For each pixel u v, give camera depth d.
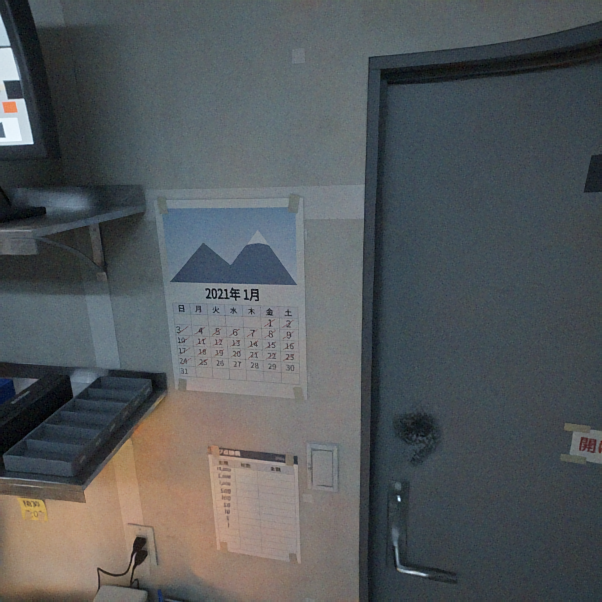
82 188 0.865
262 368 0.898
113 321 0.945
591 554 0.925
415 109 0.756
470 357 0.861
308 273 0.819
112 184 0.853
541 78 0.707
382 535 1.028
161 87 0.779
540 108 0.718
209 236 0.839
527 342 0.829
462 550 0.992
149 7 0.745
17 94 0.591
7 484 0.718
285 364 0.884
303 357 0.870
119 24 0.764
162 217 0.849
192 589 1.128
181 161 0.810
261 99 0.748
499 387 0.866
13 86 0.589
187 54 0.753
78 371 1.000
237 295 0.862
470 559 0.993
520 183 0.755
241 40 0.728
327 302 0.828
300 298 0.835
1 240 0.585
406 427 0.935
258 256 0.829
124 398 0.915
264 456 0.961
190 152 0.801
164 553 1.114
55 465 0.703
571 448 0.870
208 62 0.750
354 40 0.693
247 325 0.877
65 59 0.801
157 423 1.000
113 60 0.784
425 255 0.823
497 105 0.729
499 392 0.869
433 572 0.958
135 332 0.942
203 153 0.797
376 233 0.809
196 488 1.031
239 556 1.063
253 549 1.045
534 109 0.720
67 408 0.867
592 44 0.657
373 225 0.766
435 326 0.858
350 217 0.772
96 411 0.879
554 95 0.710
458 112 0.744
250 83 0.745
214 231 0.834
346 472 0.928
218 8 0.722
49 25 0.790
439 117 0.752
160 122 0.797
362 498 0.935
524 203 0.762
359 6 0.678
